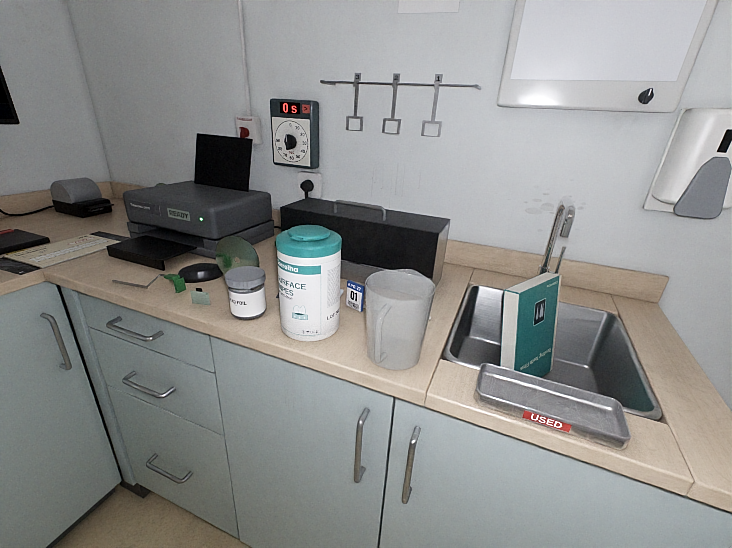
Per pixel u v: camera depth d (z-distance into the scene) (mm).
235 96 1163
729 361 899
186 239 1062
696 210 727
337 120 1060
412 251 825
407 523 766
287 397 770
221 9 1075
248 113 1153
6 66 1181
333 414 733
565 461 562
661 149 800
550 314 818
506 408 532
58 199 1293
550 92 790
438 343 695
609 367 789
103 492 1203
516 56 789
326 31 982
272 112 1083
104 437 1163
